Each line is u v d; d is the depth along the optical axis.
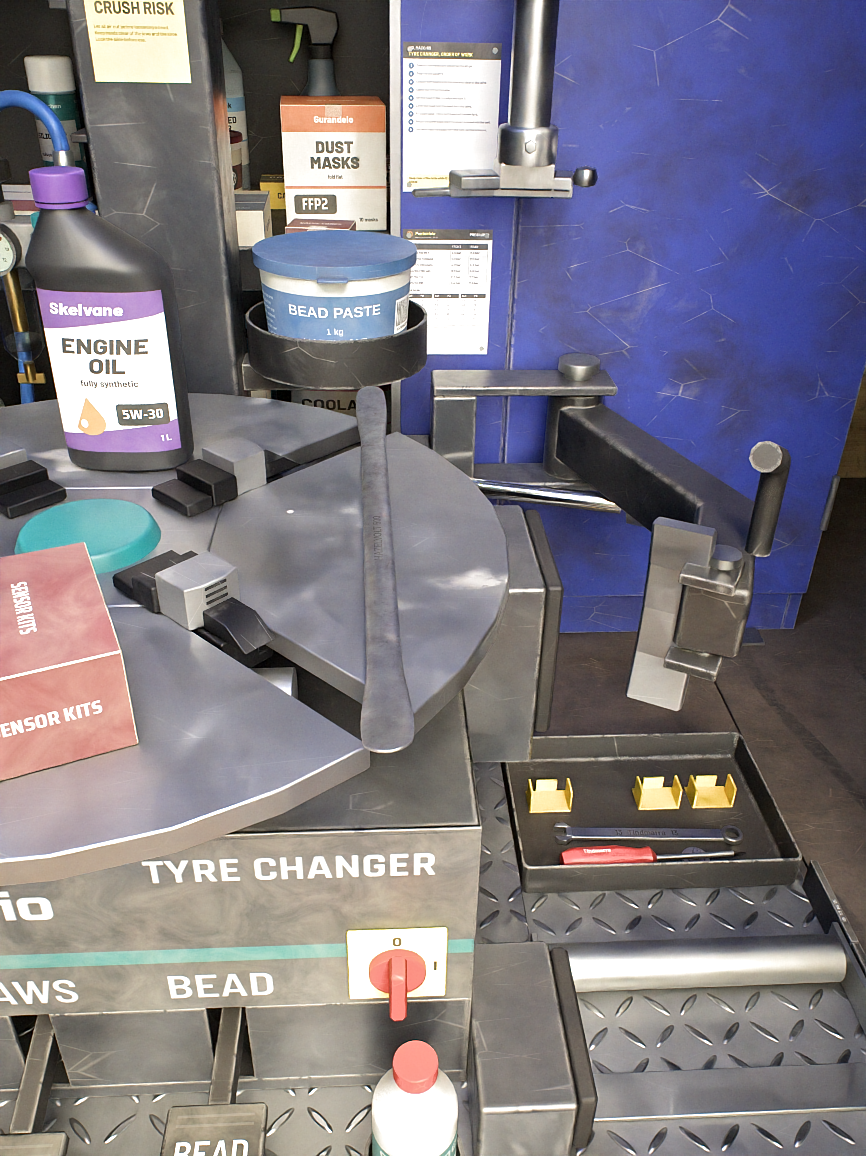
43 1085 0.695
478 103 1.048
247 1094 0.749
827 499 1.306
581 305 1.154
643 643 0.833
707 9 1.000
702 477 0.945
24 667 0.456
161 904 0.636
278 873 0.627
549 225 1.104
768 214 1.111
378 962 0.660
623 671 1.345
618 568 1.351
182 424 0.772
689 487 0.925
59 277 0.694
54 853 0.437
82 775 0.479
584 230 1.109
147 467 0.776
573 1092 0.674
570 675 1.335
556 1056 0.695
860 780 1.165
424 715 0.537
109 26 0.841
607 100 1.039
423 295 1.152
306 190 1.320
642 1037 0.852
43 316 0.720
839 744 1.221
